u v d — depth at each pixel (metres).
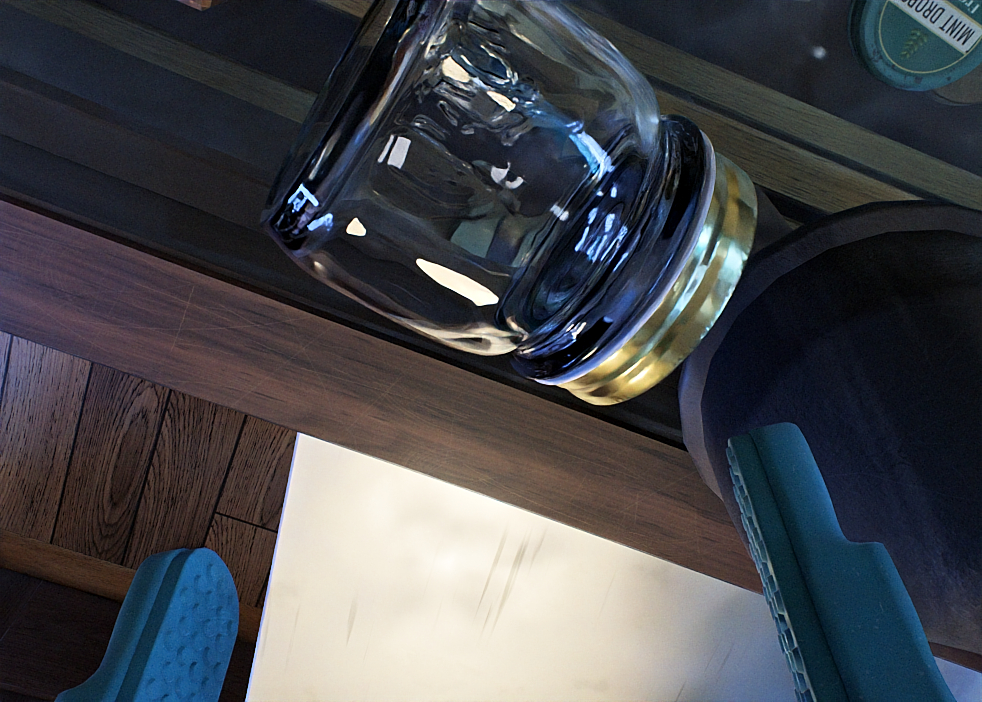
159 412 1.580
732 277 0.201
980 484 0.198
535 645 0.564
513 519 0.520
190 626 0.146
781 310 0.245
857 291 0.229
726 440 0.247
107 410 1.582
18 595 1.710
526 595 0.546
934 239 0.243
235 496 1.658
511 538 0.526
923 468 0.204
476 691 0.585
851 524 0.215
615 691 0.579
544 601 0.547
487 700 0.588
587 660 0.568
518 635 0.561
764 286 0.259
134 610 0.144
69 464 1.639
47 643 1.650
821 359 0.222
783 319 0.241
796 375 0.225
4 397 1.578
